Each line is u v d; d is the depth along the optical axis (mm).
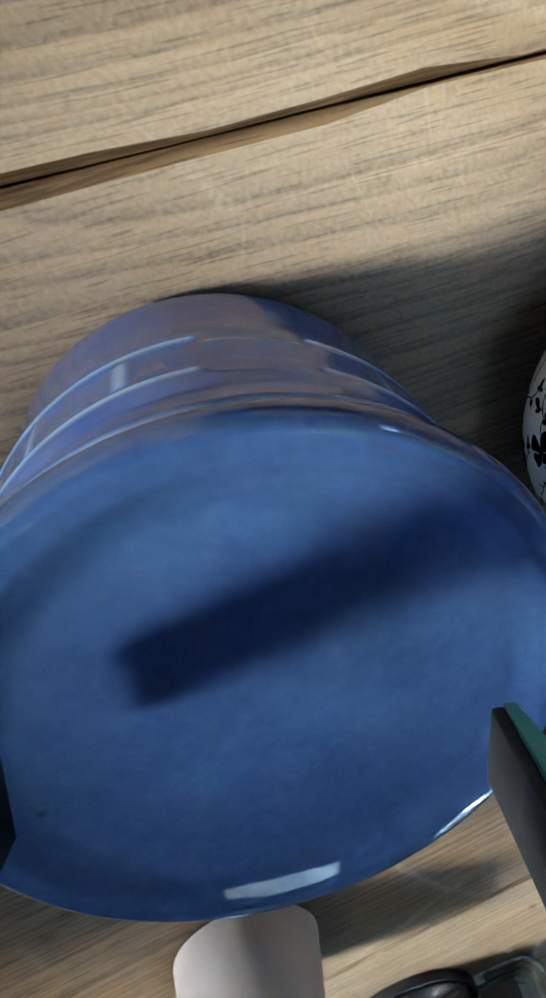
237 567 107
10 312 158
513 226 191
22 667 102
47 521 89
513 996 407
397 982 383
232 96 153
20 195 149
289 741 129
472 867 352
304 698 125
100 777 117
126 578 101
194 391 114
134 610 104
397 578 119
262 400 97
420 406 159
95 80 143
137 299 166
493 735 106
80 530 92
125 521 95
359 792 144
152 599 104
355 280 183
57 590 98
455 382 209
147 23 142
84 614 101
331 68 157
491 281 197
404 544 116
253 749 127
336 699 128
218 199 162
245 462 95
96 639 104
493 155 179
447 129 172
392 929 354
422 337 198
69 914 263
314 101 159
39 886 121
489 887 368
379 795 147
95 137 148
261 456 96
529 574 128
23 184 150
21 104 141
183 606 107
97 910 129
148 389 117
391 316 191
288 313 165
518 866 368
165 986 308
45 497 89
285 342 138
